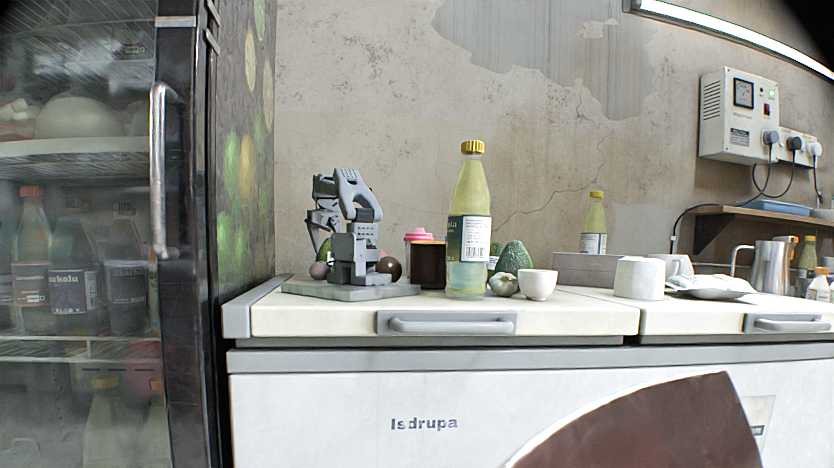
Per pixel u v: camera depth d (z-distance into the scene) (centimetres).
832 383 73.3
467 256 64.6
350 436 61.2
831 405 74.3
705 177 134.8
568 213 130.3
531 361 62.8
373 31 114.3
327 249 100.1
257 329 56.2
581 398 65.2
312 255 122.2
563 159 127.3
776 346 69.2
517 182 126.6
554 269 101.9
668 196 134.0
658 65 126.4
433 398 61.9
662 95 128.2
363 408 60.7
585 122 126.4
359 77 115.9
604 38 122.7
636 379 66.1
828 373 72.7
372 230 76.3
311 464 61.1
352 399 60.3
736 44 128.7
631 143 129.4
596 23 121.8
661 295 76.2
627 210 132.8
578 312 61.9
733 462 24.9
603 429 19.6
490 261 97.4
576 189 129.4
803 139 132.8
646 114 128.5
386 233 124.0
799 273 130.0
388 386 60.7
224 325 55.3
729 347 67.6
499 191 126.4
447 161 122.9
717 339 68.3
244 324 55.6
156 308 63.6
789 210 125.7
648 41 124.7
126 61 81.2
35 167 72.2
